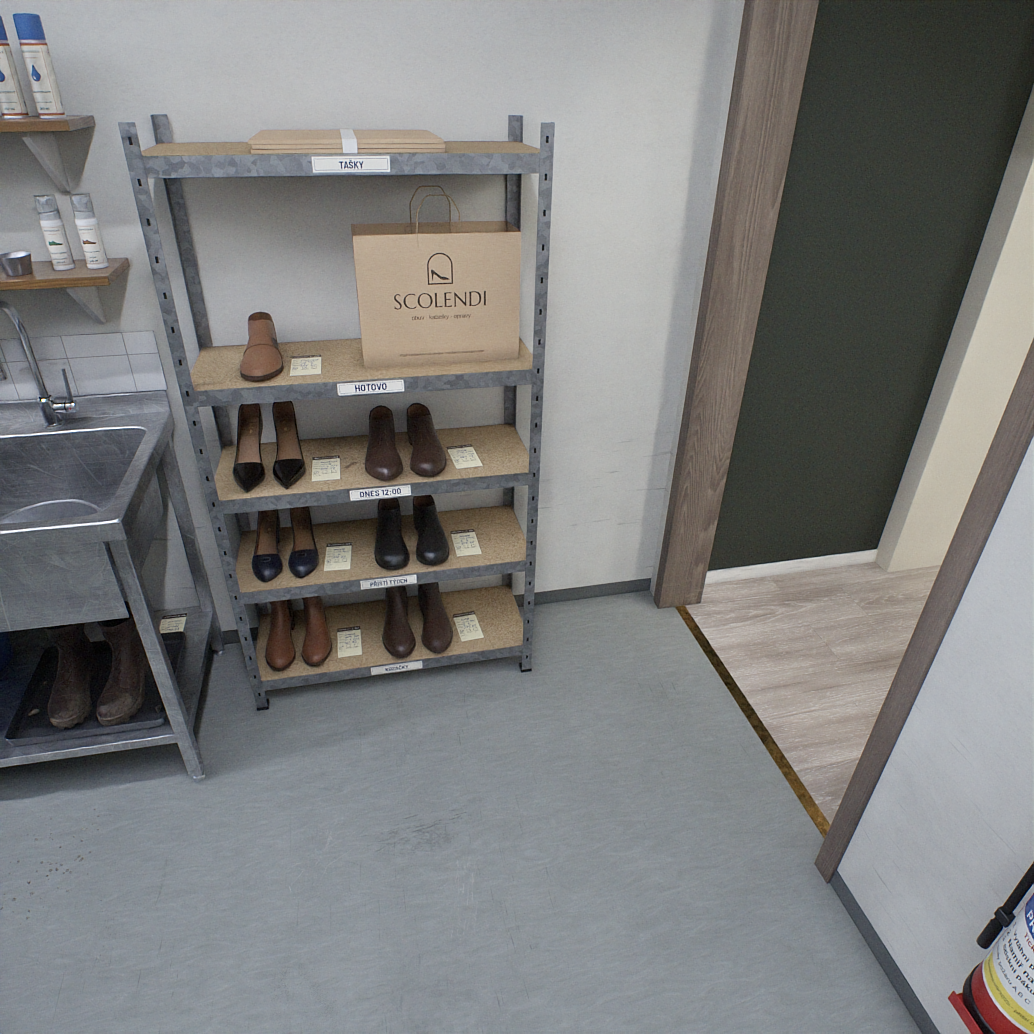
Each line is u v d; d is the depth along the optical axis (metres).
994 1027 1.078
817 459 2.608
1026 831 1.177
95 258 1.643
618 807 1.934
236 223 1.782
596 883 1.748
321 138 1.464
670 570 2.573
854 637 2.546
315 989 1.526
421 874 1.759
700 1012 1.502
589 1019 1.488
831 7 1.819
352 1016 1.483
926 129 2.046
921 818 1.422
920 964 1.459
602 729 2.166
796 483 2.646
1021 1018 1.033
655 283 2.113
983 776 1.258
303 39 1.612
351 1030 1.460
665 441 2.417
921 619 1.358
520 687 2.309
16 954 1.563
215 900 1.687
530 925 1.656
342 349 1.910
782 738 2.147
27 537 1.464
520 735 2.141
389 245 1.652
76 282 1.592
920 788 1.418
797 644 2.509
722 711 2.236
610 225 1.994
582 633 2.539
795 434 2.525
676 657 2.442
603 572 2.663
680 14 1.754
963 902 1.329
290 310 1.922
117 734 1.858
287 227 1.813
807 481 2.653
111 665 2.068
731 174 1.875
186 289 1.801
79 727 1.870
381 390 1.749
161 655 1.720
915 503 2.715
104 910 1.657
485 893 1.721
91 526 1.483
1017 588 1.155
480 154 1.521
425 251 1.676
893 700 1.456
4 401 1.868
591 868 1.781
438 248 1.679
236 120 1.666
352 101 1.699
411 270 1.692
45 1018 1.456
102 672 2.043
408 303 1.731
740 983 1.553
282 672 2.177
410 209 1.764
